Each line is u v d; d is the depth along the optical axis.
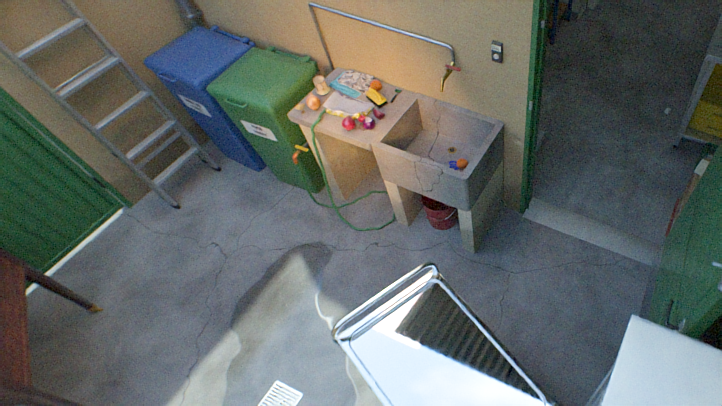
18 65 2.424
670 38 4.629
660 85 4.226
